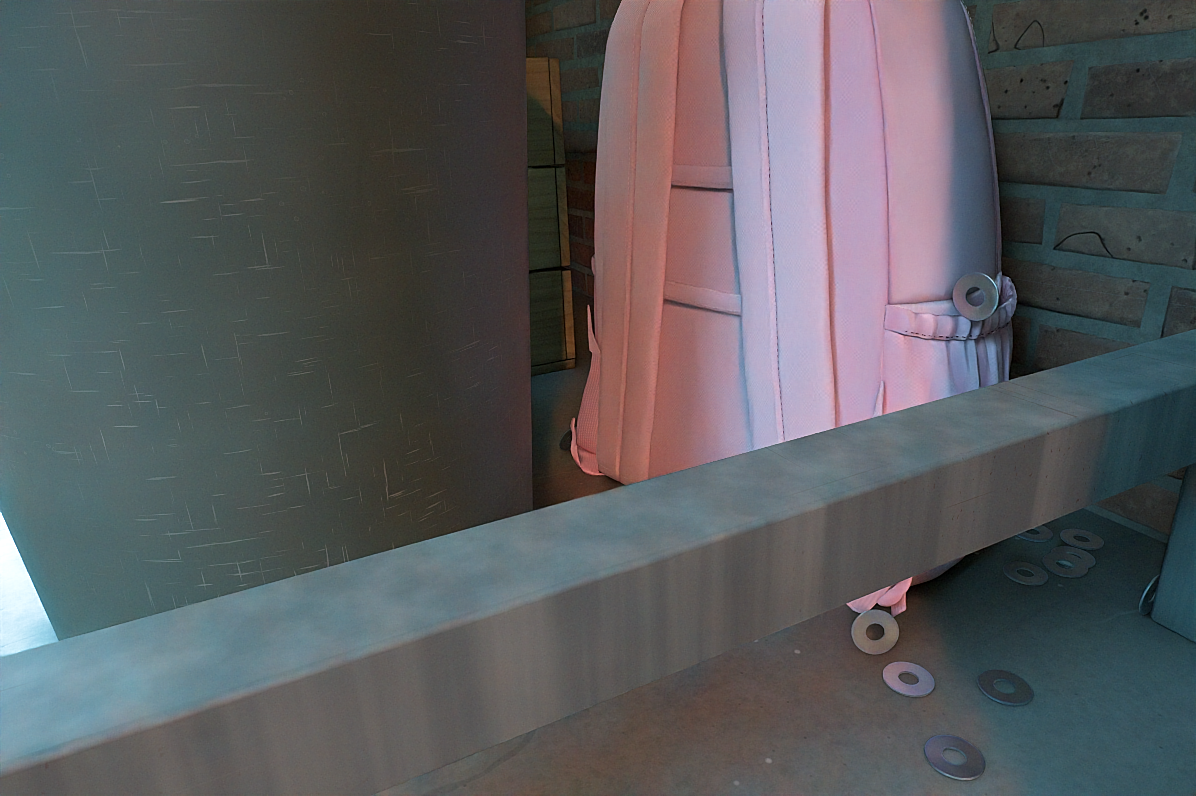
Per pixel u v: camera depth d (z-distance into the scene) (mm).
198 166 276
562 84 1186
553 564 190
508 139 377
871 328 417
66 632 378
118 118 264
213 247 288
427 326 348
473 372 380
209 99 270
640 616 195
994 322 421
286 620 172
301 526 341
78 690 153
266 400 316
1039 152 534
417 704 171
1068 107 513
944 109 398
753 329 462
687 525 205
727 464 239
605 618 189
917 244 402
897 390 421
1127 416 276
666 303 537
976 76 431
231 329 301
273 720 156
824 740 364
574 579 184
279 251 298
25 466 327
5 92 258
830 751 358
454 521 393
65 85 258
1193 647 415
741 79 424
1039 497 265
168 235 282
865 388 430
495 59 353
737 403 507
